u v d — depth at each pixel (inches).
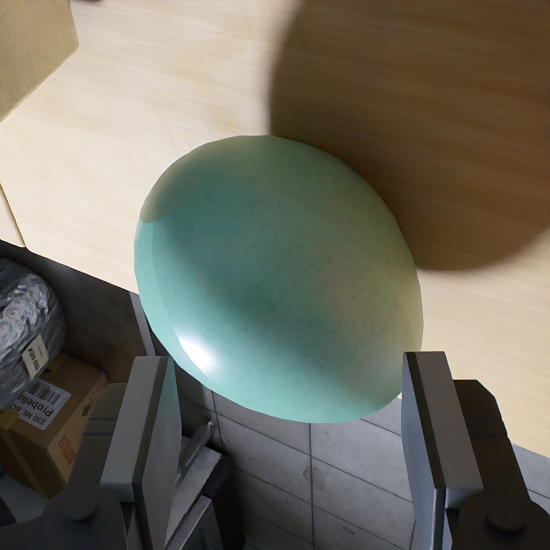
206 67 7.64
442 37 6.05
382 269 6.48
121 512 4.68
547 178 6.41
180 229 6.48
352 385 6.76
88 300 72.66
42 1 7.28
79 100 9.12
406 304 6.73
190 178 6.60
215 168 6.53
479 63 6.04
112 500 4.78
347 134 7.26
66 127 9.64
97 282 69.16
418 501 5.30
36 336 72.85
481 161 6.65
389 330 6.62
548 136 6.15
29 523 4.98
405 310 6.72
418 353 5.67
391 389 7.12
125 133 9.08
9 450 85.07
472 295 7.82
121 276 11.51
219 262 6.30
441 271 7.82
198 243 6.38
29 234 12.19
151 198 6.91
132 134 9.02
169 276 6.57
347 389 6.77
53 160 10.33
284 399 6.82
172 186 6.69
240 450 97.01
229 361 6.60
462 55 6.07
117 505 4.74
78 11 8.09
